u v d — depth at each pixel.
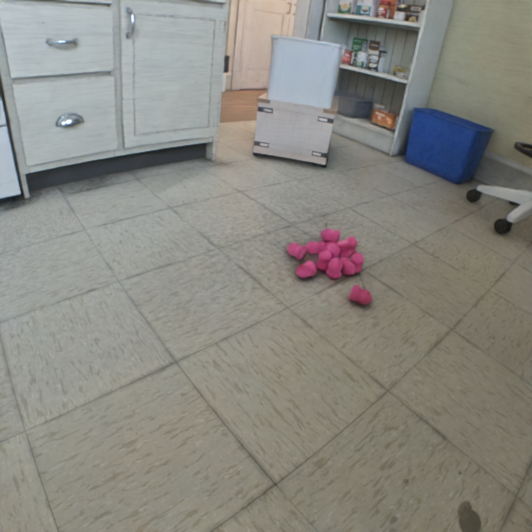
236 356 0.730
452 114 2.069
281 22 3.553
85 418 0.563
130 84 1.198
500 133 1.881
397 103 2.298
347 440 0.597
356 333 0.827
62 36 0.966
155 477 0.503
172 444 0.554
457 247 1.257
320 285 0.964
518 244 1.368
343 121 2.400
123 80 1.173
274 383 0.685
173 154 1.578
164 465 0.522
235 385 0.671
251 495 0.501
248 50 3.497
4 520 0.410
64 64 1.015
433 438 0.610
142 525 0.441
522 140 1.797
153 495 0.479
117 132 1.283
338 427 0.618
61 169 1.274
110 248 0.988
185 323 0.789
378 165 1.953
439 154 1.907
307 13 2.173
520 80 1.698
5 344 0.657
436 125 1.855
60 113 1.089
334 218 1.311
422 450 0.588
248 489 0.508
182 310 0.821
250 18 3.299
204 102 1.438
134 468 0.509
